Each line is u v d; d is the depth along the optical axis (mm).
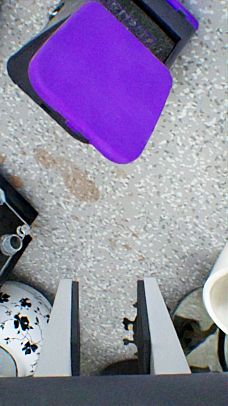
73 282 266
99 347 808
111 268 718
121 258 703
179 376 162
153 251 682
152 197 640
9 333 739
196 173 606
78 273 740
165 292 712
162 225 657
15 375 744
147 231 668
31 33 576
